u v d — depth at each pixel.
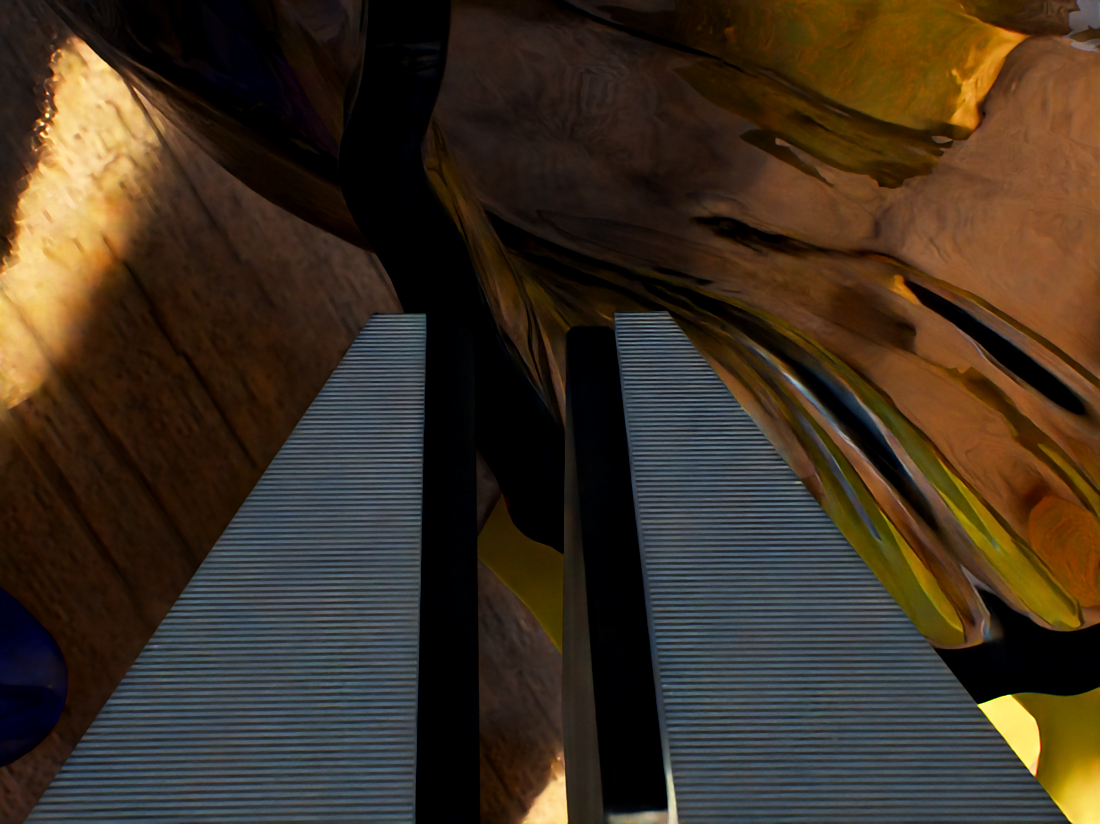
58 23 0.309
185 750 0.080
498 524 0.344
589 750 0.090
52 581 0.332
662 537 0.092
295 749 0.080
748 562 0.090
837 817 0.077
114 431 0.328
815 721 0.082
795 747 0.080
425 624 0.089
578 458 0.099
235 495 0.335
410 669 0.084
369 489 0.095
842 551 0.091
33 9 0.308
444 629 0.089
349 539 0.091
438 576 0.092
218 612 0.087
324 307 0.331
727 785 0.078
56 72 0.311
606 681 0.086
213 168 0.321
